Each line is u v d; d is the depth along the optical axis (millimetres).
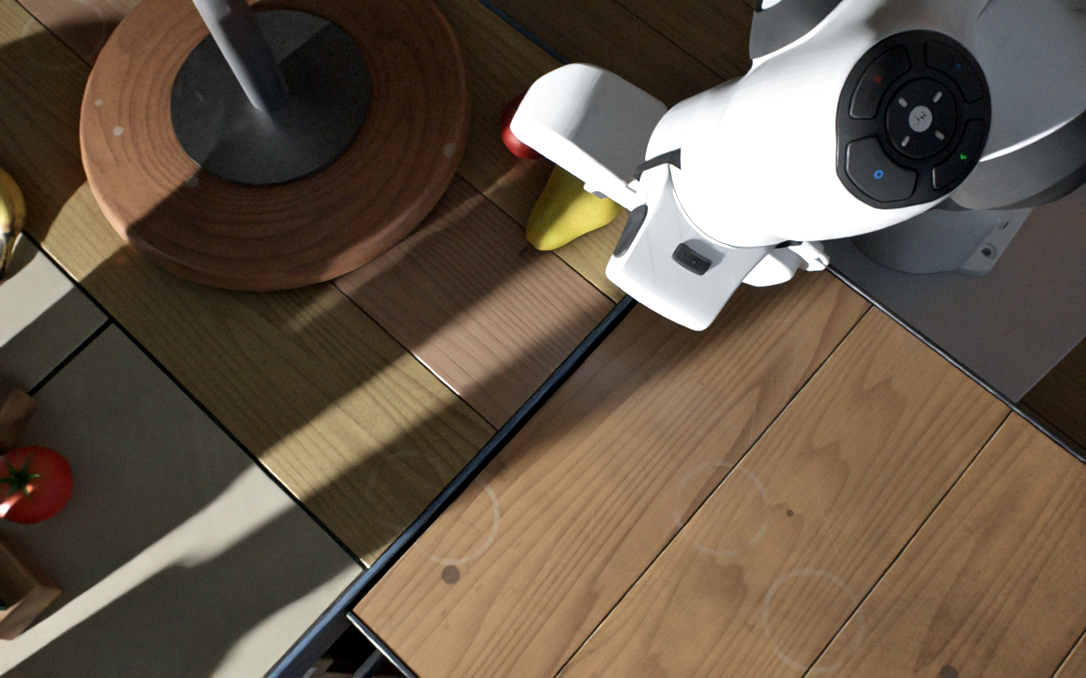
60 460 750
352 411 788
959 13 415
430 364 798
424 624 732
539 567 743
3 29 920
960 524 743
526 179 851
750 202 458
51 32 923
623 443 772
